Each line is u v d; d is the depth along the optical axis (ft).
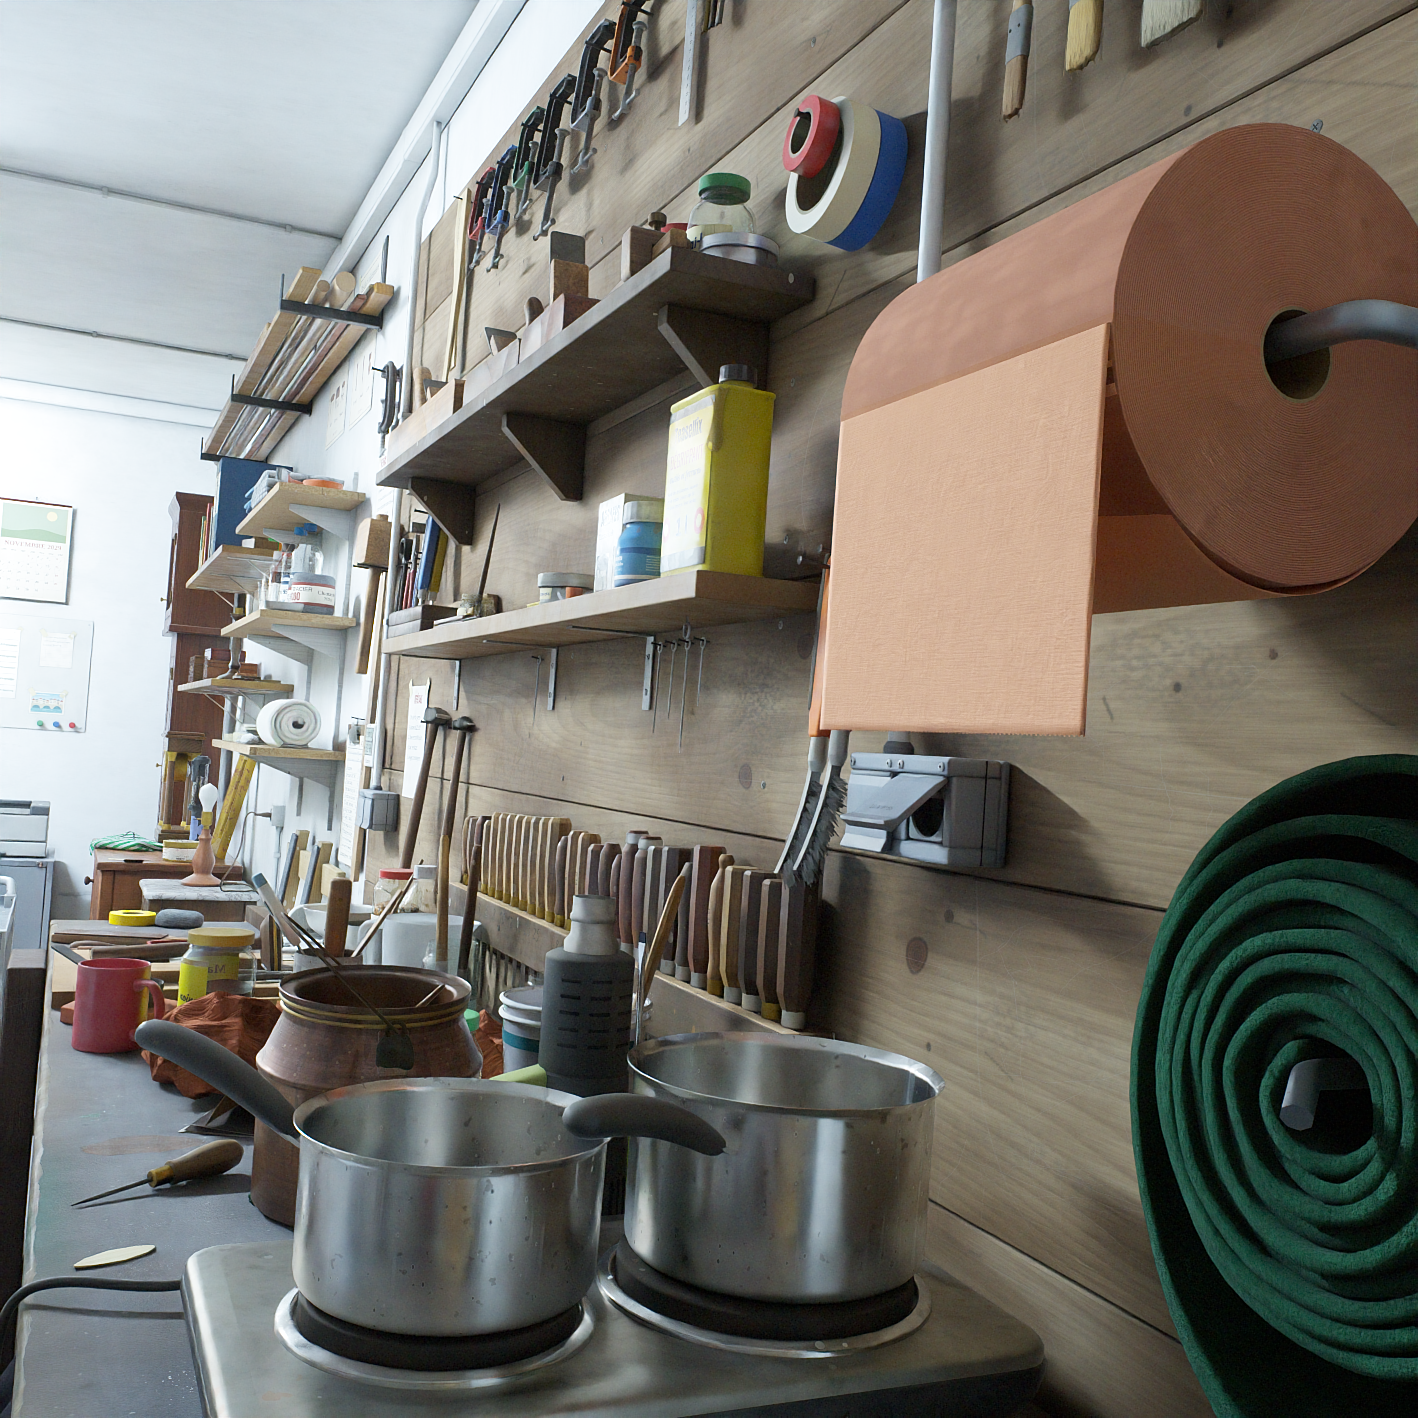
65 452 19.348
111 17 8.933
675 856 4.668
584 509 6.148
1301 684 2.500
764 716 4.416
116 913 8.763
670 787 5.055
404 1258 2.386
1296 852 1.984
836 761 3.596
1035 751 3.170
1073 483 1.943
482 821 6.843
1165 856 2.774
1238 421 1.983
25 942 17.330
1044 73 3.332
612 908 3.470
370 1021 3.670
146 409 19.633
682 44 5.497
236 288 14.335
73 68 9.678
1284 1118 1.705
